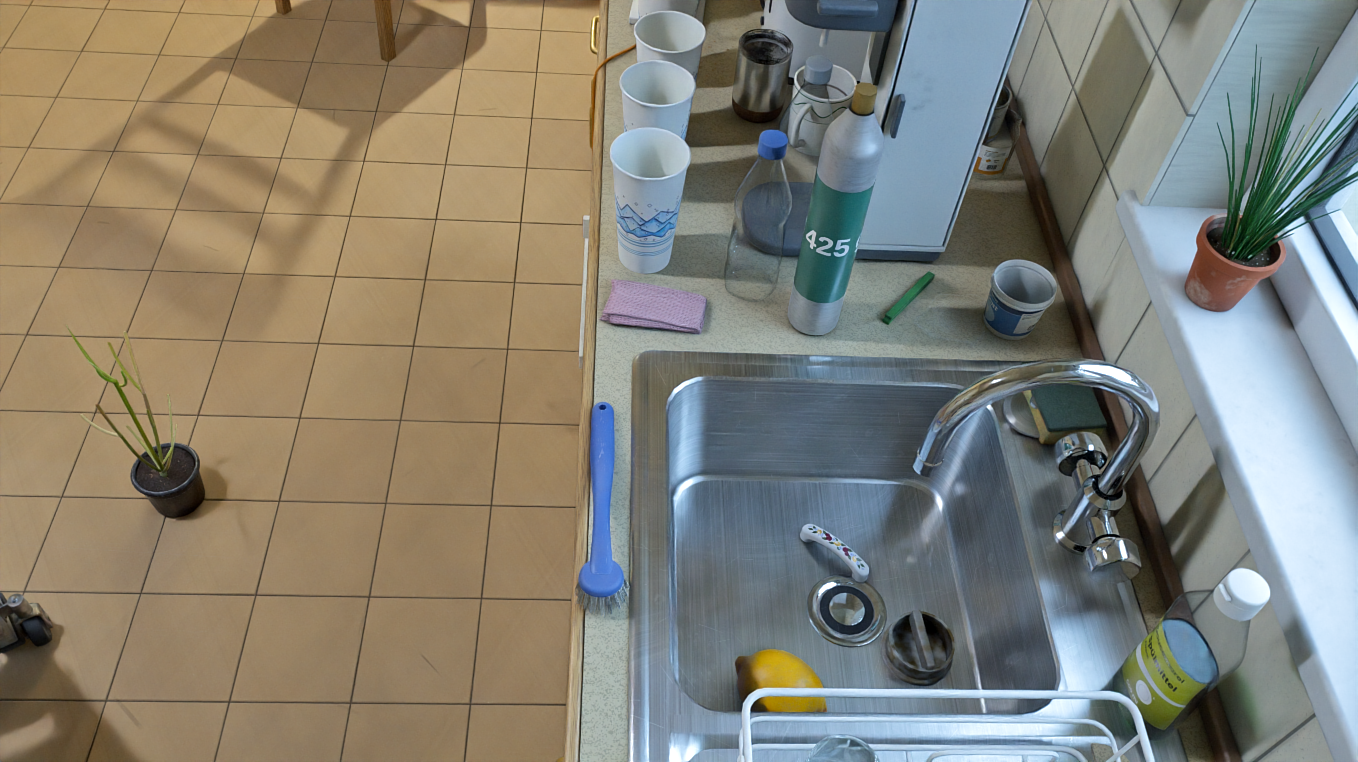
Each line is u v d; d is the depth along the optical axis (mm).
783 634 1223
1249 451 981
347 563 2057
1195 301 1091
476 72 3032
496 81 3013
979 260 1377
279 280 2495
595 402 1193
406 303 2478
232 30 3077
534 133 2885
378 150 2799
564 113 2946
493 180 2758
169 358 2333
